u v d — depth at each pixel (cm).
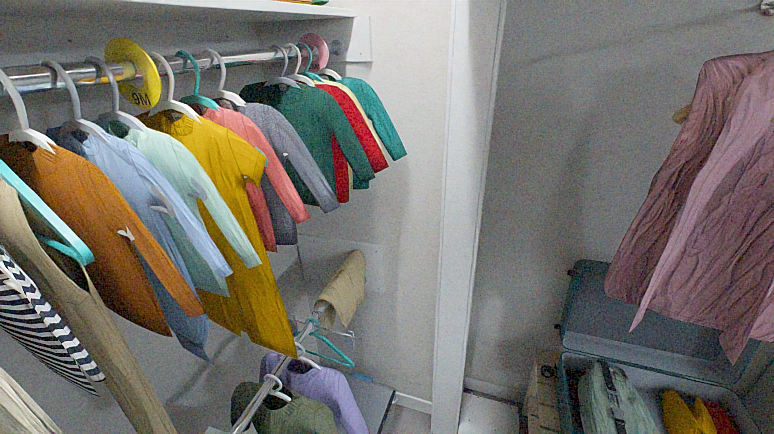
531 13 98.9
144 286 41.4
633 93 100.1
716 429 114.9
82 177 34.2
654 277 84.7
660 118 100.9
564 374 125.7
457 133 92.2
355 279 125.6
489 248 140.0
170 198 38.4
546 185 120.5
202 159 52.7
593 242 124.8
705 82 72.3
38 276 37.5
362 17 93.7
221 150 50.2
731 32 87.9
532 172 120.0
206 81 92.9
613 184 113.4
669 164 78.9
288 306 146.6
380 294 145.0
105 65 41.5
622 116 103.7
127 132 48.3
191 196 45.5
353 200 126.2
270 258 130.0
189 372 100.1
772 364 122.6
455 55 83.4
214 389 110.7
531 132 113.9
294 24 100.6
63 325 27.7
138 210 43.0
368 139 79.1
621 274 95.3
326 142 77.9
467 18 79.0
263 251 58.6
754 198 78.8
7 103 57.2
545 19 98.5
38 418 24.3
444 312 124.6
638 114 102.2
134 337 82.8
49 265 35.3
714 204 84.1
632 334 131.9
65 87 39.2
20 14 54.0
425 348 151.9
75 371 36.2
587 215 120.9
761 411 124.8
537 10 98.2
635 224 87.5
